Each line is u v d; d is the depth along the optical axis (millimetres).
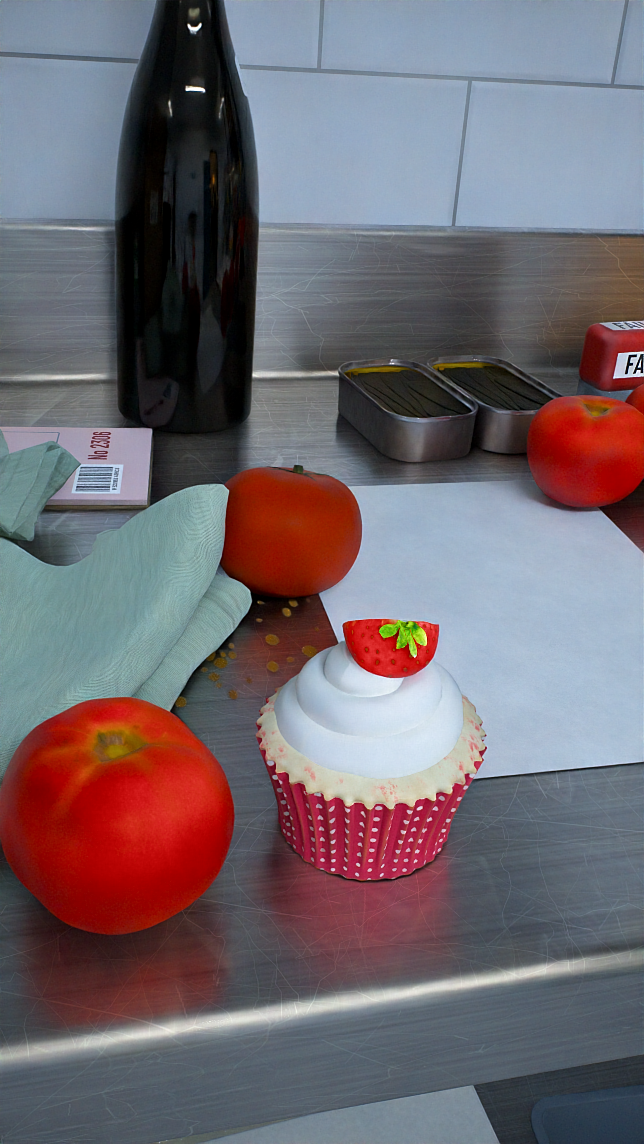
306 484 420
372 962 282
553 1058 302
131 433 589
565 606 456
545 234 699
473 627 435
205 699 381
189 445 592
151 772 260
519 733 373
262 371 701
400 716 288
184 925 289
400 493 550
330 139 660
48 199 640
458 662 411
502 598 458
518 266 705
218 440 602
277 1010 268
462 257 693
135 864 252
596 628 441
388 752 285
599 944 292
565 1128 900
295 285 677
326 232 665
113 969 274
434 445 587
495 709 385
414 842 301
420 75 653
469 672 406
